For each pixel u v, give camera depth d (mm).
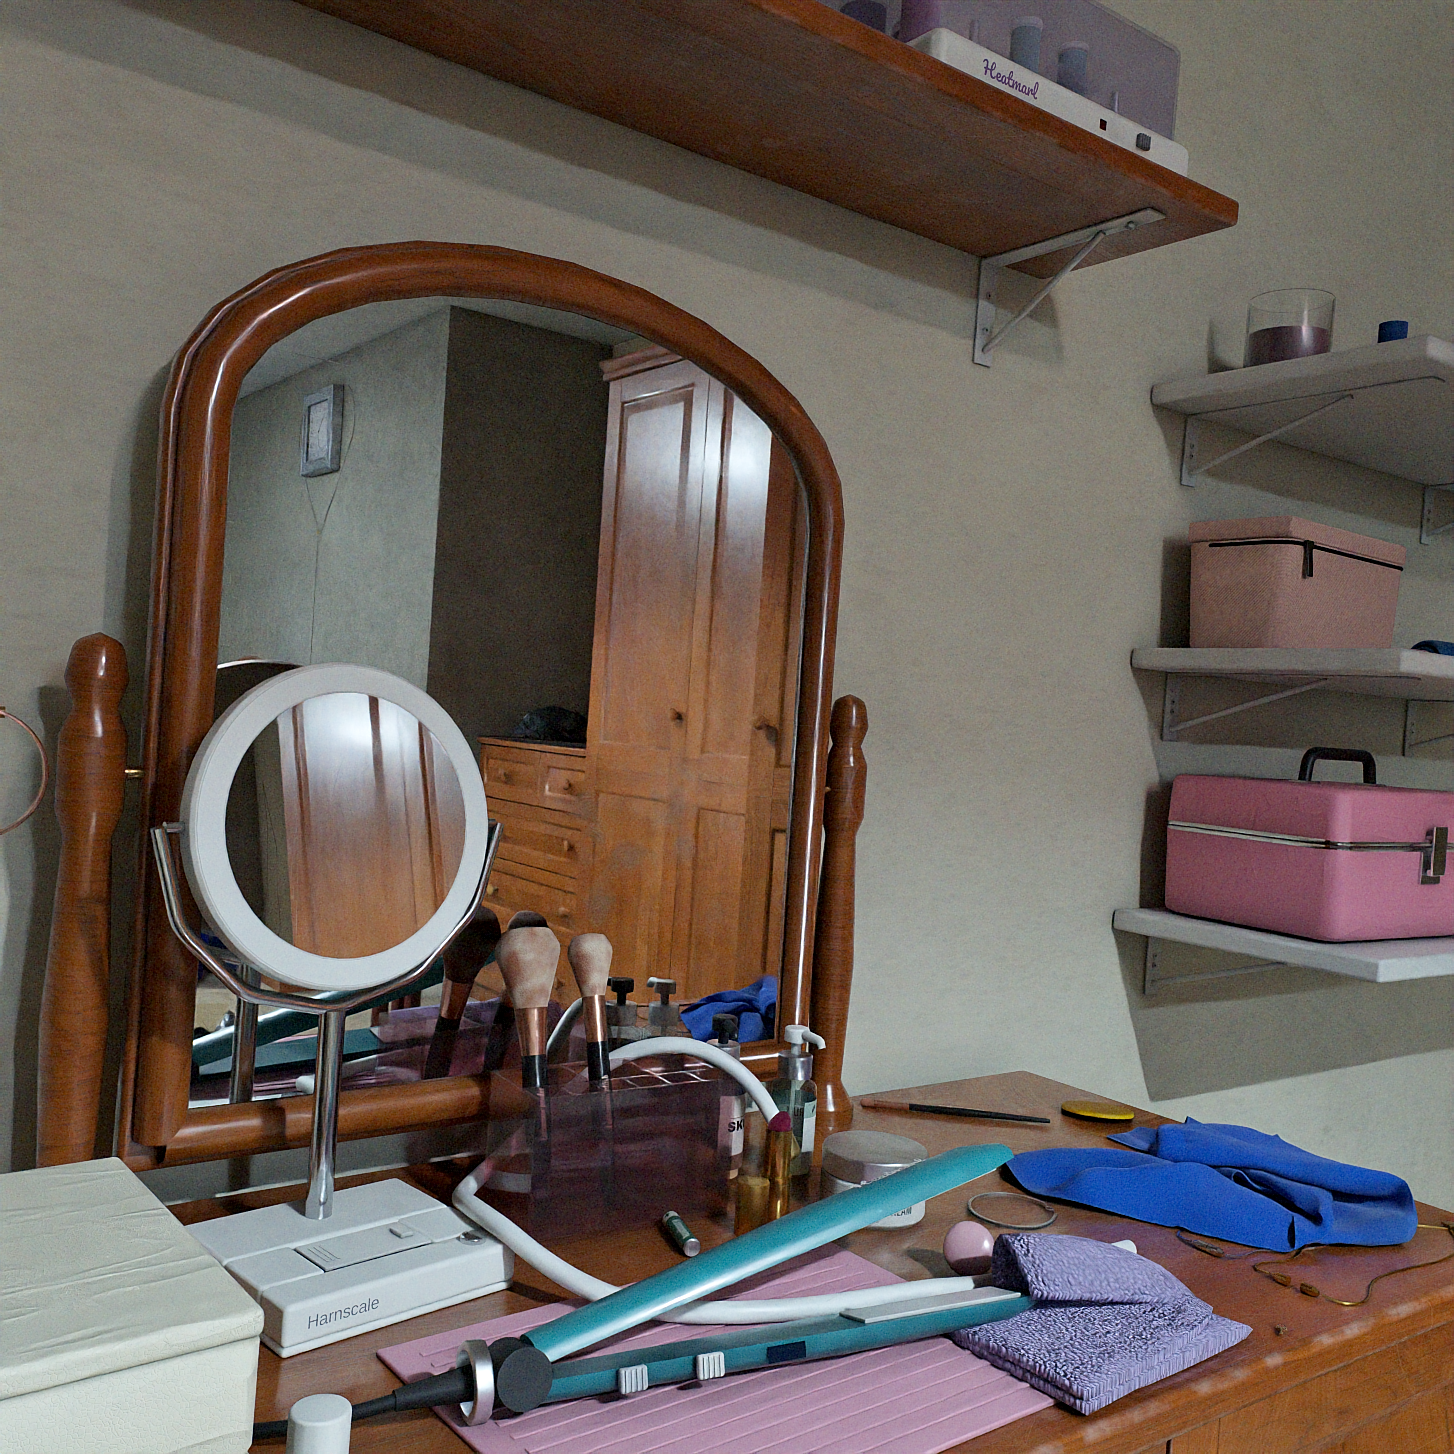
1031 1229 852
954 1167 700
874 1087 1177
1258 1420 717
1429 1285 817
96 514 786
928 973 1210
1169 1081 1430
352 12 842
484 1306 698
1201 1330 699
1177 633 1400
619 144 979
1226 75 1397
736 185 1042
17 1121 779
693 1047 884
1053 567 1281
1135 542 1352
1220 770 1457
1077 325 1283
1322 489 1544
